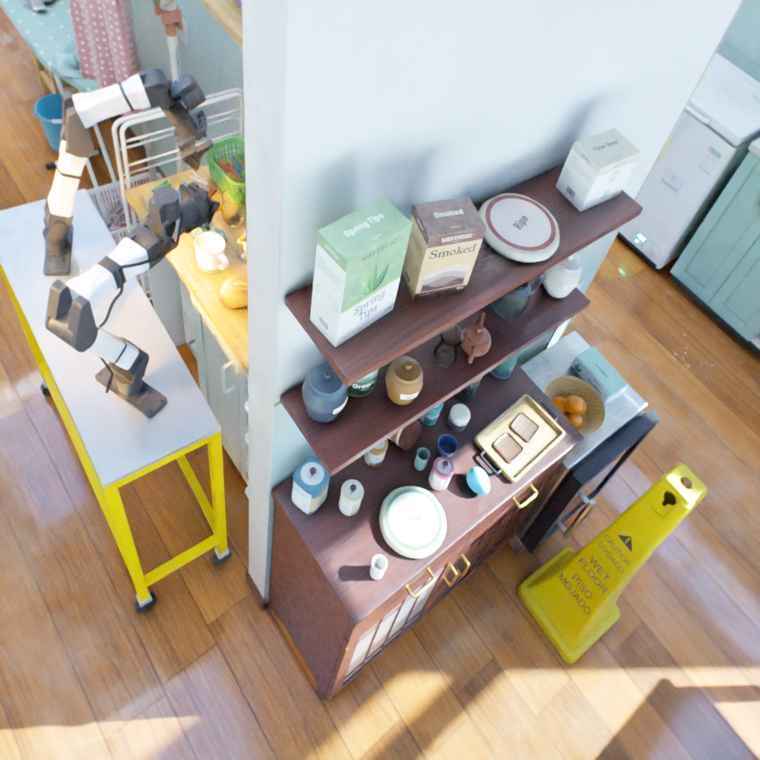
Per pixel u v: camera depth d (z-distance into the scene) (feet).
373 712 7.497
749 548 9.626
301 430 4.707
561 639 8.206
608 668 8.272
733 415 11.001
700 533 9.611
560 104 4.751
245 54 3.162
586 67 4.656
